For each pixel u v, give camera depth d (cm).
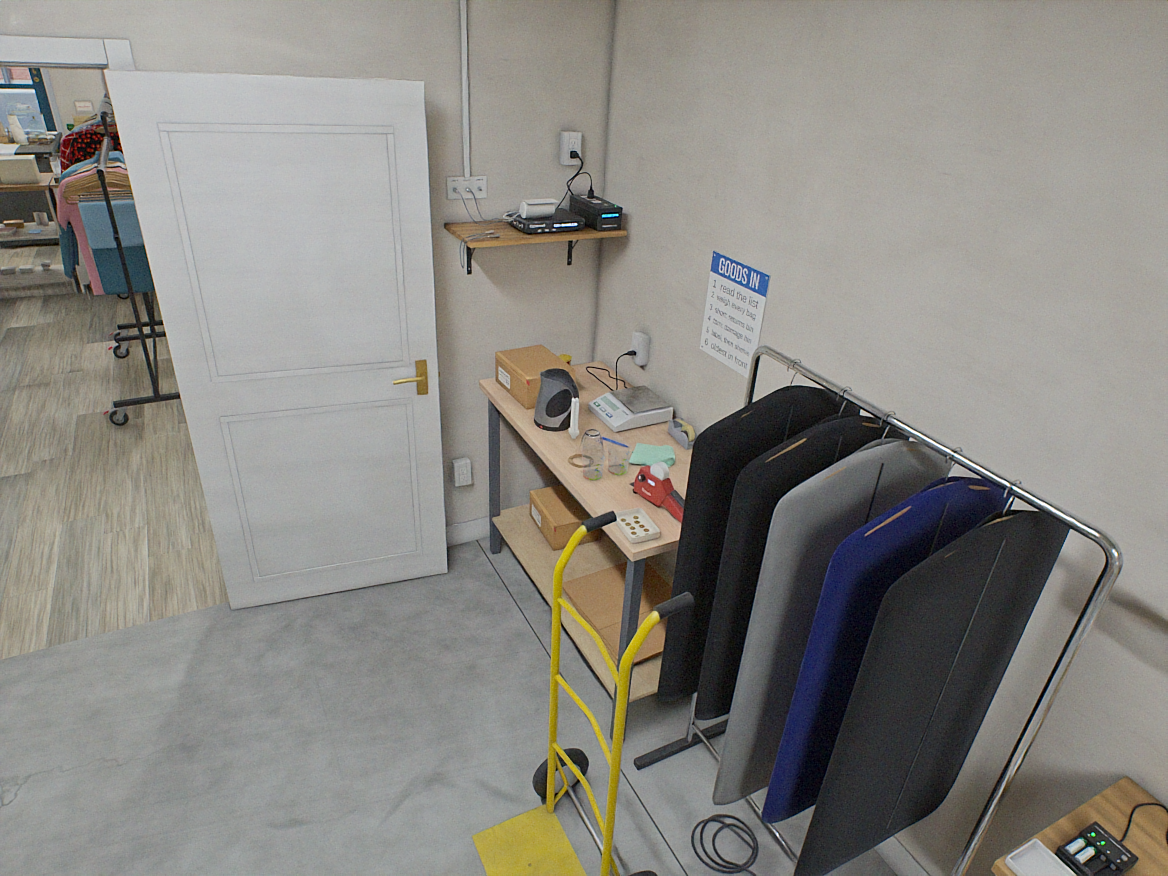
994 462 176.8
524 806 245.5
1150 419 145.3
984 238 168.6
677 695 224.0
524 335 329.1
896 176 186.1
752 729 192.8
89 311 605.1
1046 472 165.9
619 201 304.9
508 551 362.3
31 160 589.5
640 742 269.8
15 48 209.1
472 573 346.6
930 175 177.7
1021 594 157.8
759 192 230.8
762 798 252.8
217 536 297.3
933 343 185.6
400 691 284.2
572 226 286.3
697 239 263.2
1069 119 148.3
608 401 296.2
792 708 164.5
